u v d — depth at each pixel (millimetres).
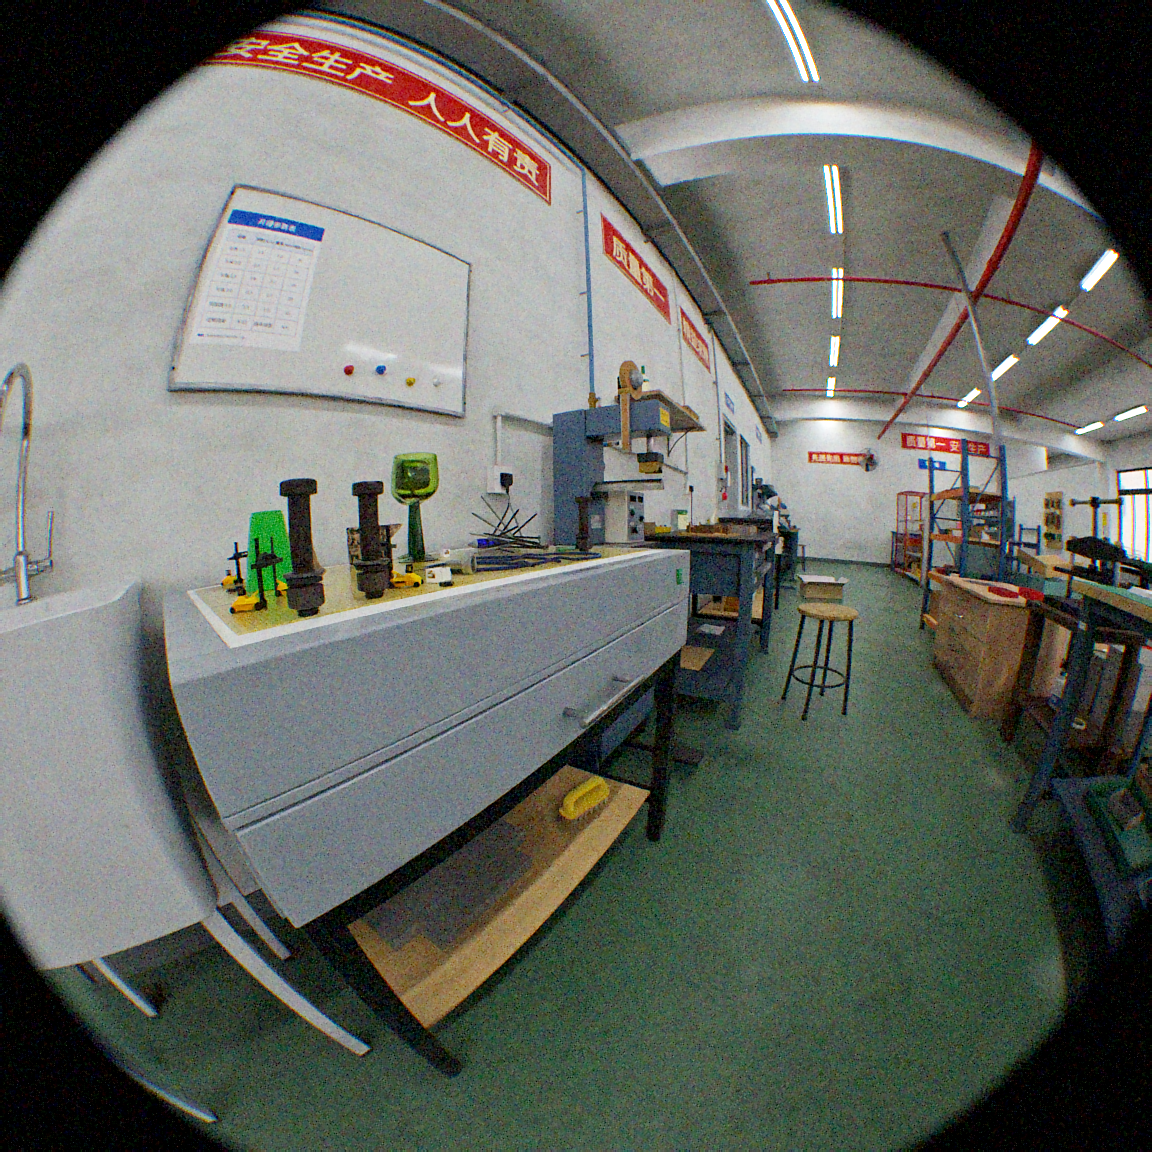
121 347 289
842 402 6444
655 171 1464
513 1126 224
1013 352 2342
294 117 282
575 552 765
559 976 592
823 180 1391
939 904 511
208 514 548
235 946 227
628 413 1175
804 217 1953
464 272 946
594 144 1169
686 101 998
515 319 1189
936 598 2569
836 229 1927
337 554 813
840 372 5286
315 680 227
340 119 391
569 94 811
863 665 2188
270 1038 265
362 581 352
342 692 244
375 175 592
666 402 1839
